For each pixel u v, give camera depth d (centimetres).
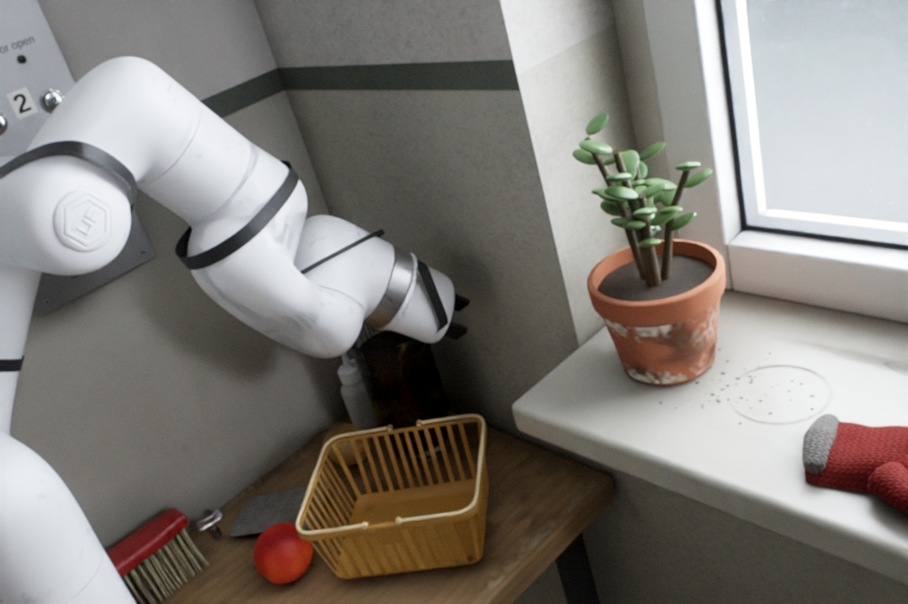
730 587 79.3
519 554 77.3
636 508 83.8
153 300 86.1
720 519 75.4
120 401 85.6
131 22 79.9
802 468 56.7
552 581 104.4
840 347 66.9
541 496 83.2
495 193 75.2
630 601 93.5
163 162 60.0
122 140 57.2
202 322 90.2
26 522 55.1
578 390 71.0
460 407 99.1
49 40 73.4
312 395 101.5
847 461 54.4
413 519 72.5
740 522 73.7
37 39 72.7
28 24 72.1
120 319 84.1
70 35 76.5
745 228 77.1
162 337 87.4
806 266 71.0
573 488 83.0
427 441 85.2
